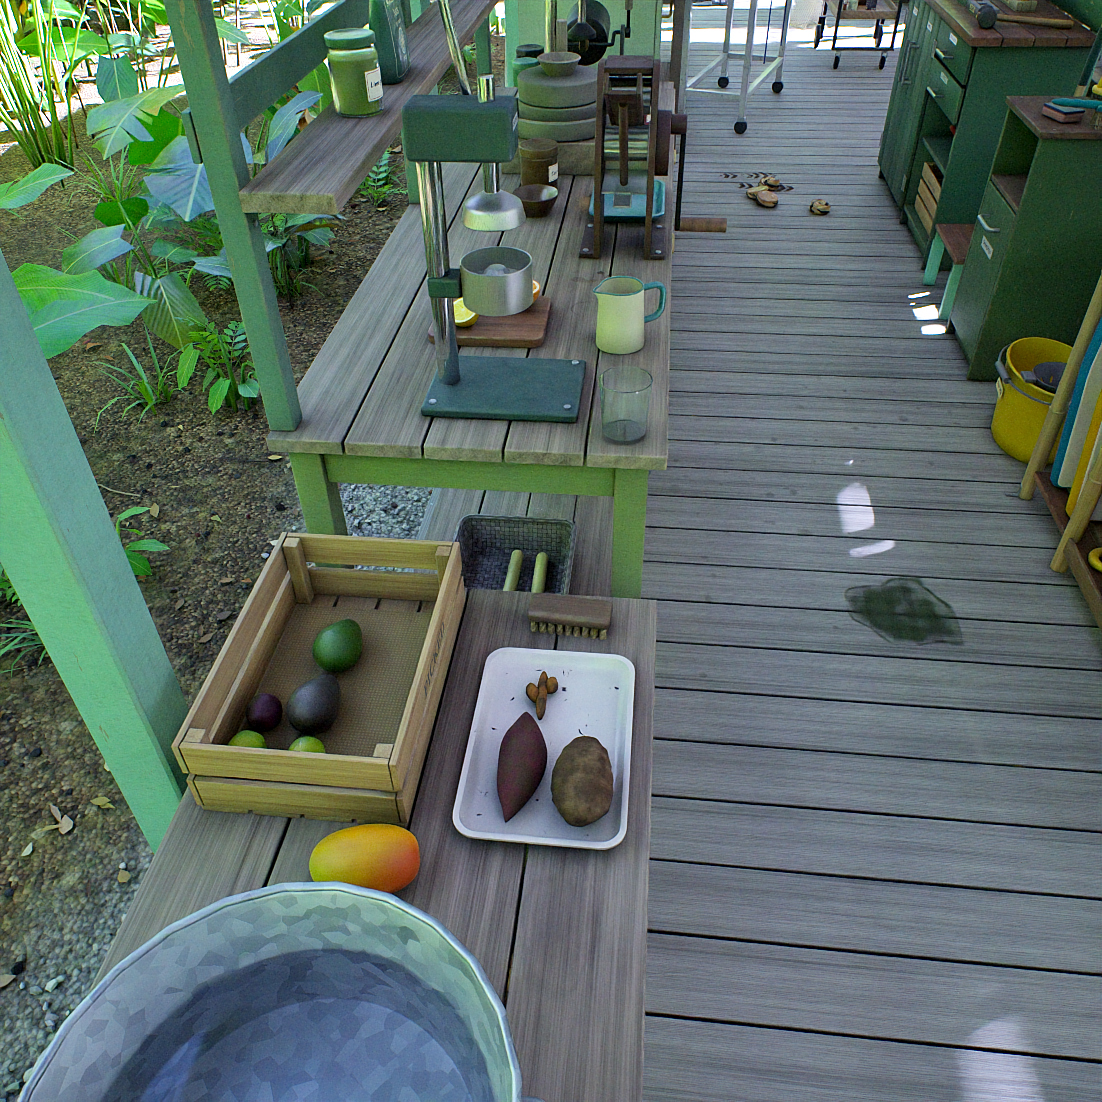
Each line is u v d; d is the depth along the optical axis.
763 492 2.680
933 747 1.981
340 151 1.270
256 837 1.140
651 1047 1.531
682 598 2.348
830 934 1.671
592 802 1.101
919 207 3.995
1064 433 2.409
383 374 1.523
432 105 1.183
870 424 2.940
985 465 2.759
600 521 2.177
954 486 2.683
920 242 3.845
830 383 3.137
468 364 1.506
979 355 3.071
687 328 3.461
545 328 1.610
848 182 4.608
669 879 1.760
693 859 1.791
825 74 6.177
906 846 1.802
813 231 4.143
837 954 1.643
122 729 1.172
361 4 1.710
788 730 2.023
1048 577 2.380
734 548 2.493
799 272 3.817
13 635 2.469
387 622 1.402
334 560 1.406
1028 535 2.509
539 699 1.266
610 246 1.905
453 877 1.094
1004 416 2.779
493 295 1.312
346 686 1.306
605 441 1.359
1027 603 2.309
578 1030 0.959
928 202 3.867
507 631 1.402
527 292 1.335
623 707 1.274
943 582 2.373
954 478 2.712
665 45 6.899
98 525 1.032
